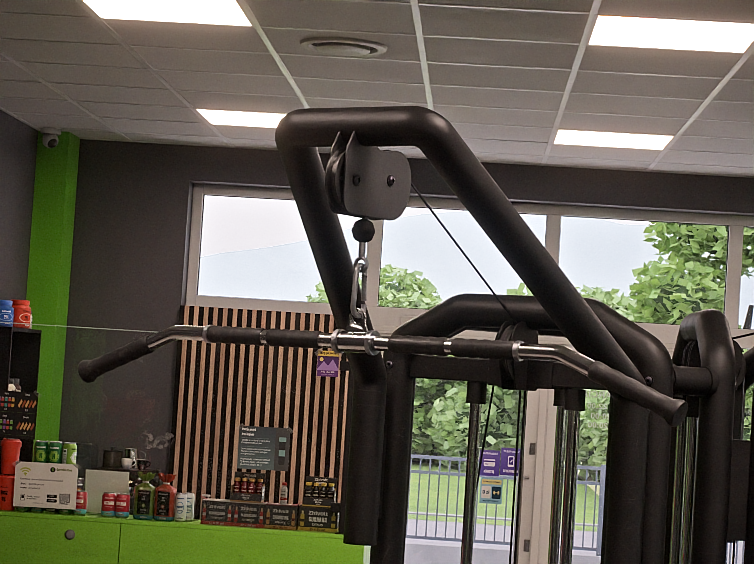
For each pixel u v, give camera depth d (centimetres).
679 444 422.8
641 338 375.6
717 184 1099.3
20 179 1056.4
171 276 1112.5
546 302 350.3
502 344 323.3
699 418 382.1
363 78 819.1
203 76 842.9
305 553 887.0
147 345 365.1
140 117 1003.3
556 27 672.3
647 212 1116.4
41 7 697.5
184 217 1113.8
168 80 862.0
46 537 893.5
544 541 1110.6
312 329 1099.9
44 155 1090.4
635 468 363.3
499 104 871.3
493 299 394.4
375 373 394.8
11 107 995.7
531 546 1109.7
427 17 668.9
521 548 1111.0
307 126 340.9
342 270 371.3
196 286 1127.6
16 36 766.4
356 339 338.6
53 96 941.7
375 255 1123.1
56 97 944.7
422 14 663.9
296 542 887.5
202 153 1115.2
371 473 395.9
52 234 1087.9
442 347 329.3
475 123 941.8
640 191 1101.3
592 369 313.3
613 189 1102.1
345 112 337.6
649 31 666.5
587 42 695.2
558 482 438.5
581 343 355.8
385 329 1120.7
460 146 331.9
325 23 693.3
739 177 1098.8
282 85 855.0
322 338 343.2
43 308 1086.0
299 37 726.5
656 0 614.3
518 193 1104.7
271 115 958.2
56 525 893.5
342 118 337.1
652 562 371.1
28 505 898.8
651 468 372.0
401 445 405.1
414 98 869.4
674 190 1100.3
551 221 1119.0
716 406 379.4
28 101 967.0
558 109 875.3
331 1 650.8
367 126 333.9
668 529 438.7
